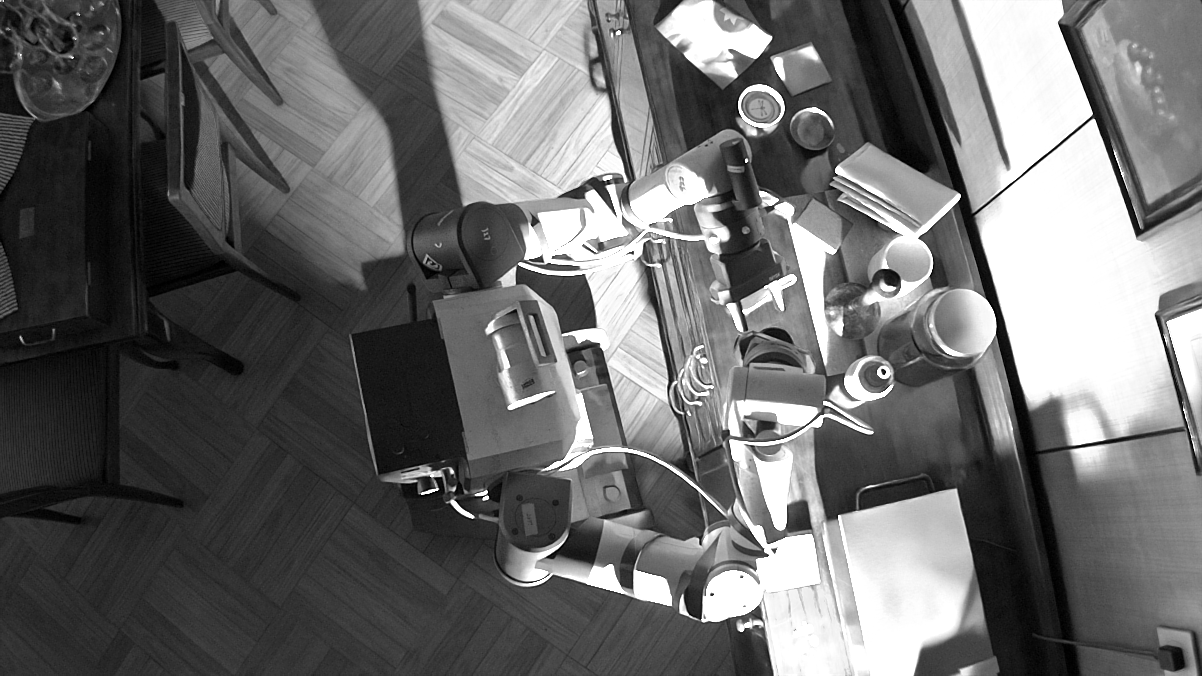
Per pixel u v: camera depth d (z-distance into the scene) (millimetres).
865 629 1449
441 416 1107
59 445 1955
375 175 2636
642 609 2363
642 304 2550
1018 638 1488
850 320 1586
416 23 2753
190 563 2380
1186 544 1073
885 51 1693
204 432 2463
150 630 2336
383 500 2425
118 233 1789
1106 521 1274
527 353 1042
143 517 2407
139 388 2490
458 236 1144
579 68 2716
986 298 1570
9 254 1672
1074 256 1254
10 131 1731
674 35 1743
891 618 1453
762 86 1696
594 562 1086
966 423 1575
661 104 1711
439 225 1188
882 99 1717
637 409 2484
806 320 1617
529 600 2368
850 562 1475
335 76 2711
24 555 2375
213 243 1951
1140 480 1169
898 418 1577
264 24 2757
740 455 1039
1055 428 1396
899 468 1557
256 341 2523
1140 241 1073
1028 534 1461
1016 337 1482
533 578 1155
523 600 2368
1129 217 1074
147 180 2099
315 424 2470
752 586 1055
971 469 1556
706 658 2334
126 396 2484
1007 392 1487
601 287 2561
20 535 2388
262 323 2534
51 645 2319
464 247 1148
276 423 2470
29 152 1723
